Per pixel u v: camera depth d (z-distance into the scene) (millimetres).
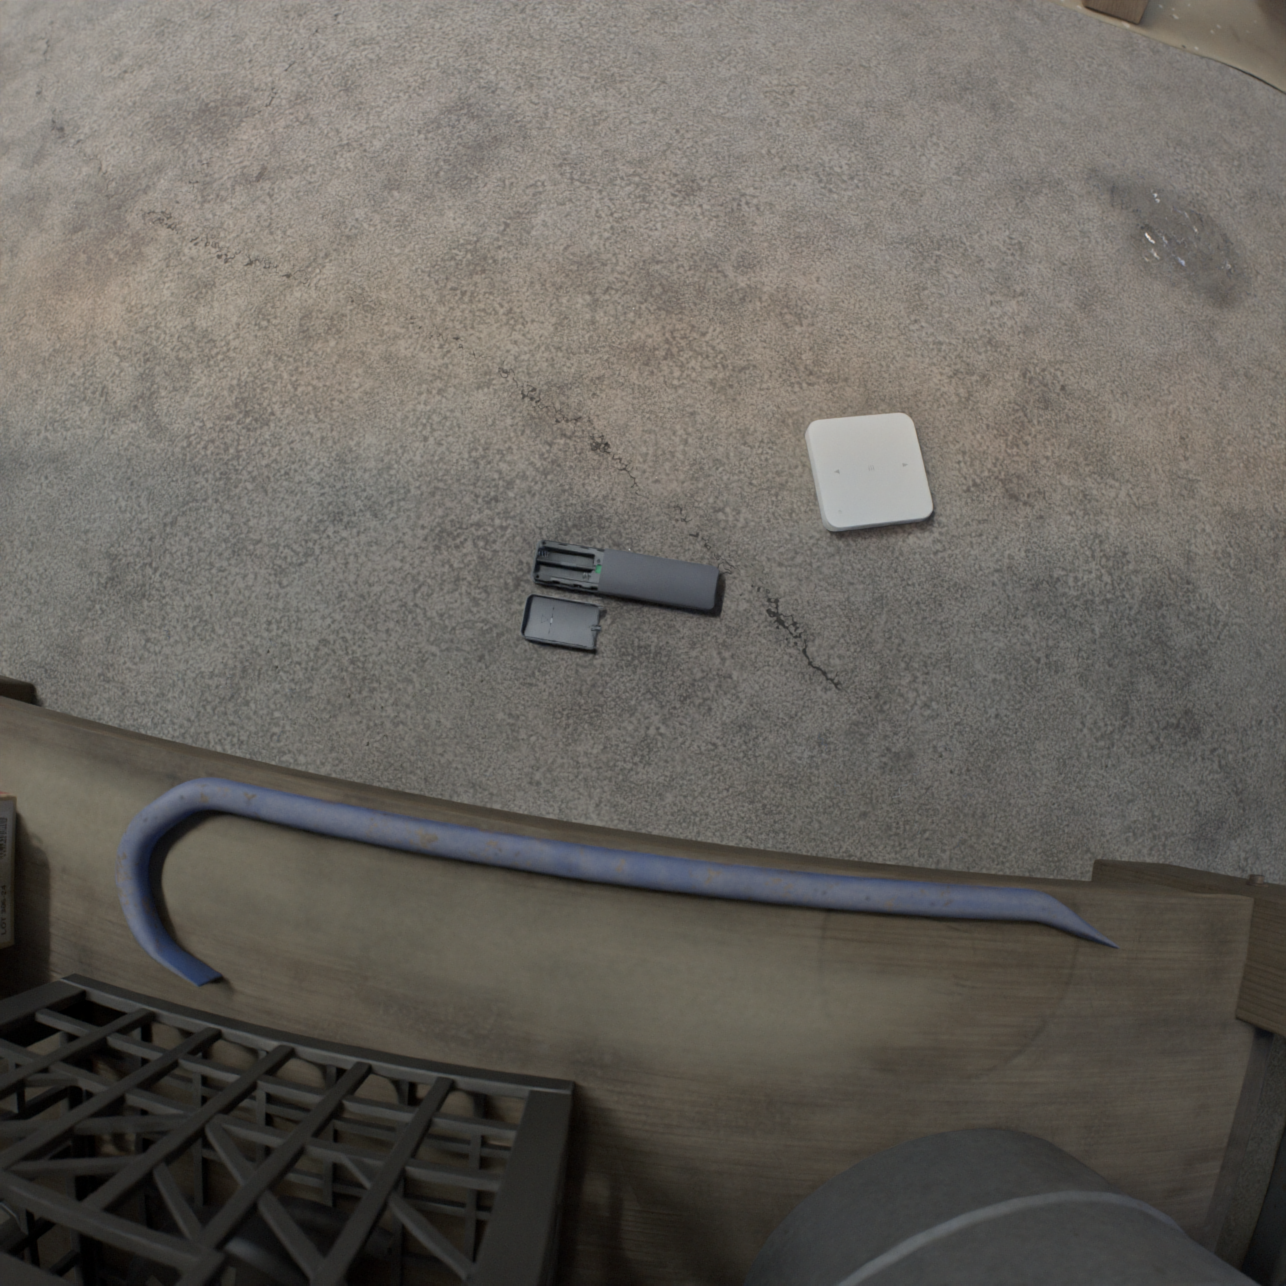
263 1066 353
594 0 783
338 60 771
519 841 409
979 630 662
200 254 727
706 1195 393
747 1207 391
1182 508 681
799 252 721
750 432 690
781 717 651
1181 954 412
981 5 790
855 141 746
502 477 684
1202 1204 381
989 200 735
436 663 658
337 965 415
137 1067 394
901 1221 310
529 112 752
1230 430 695
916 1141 383
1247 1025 402
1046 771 642
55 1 818
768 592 668
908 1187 337
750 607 666
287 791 431
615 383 698
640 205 730
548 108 752
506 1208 264
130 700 653
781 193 733
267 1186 248
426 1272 383
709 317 709
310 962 415
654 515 678
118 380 705
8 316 722
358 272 720
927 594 667
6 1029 315
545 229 726
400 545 675
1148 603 666
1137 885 507
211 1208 378
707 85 758
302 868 424
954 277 718
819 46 770
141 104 769
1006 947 415
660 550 673
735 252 721
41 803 428
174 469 688
